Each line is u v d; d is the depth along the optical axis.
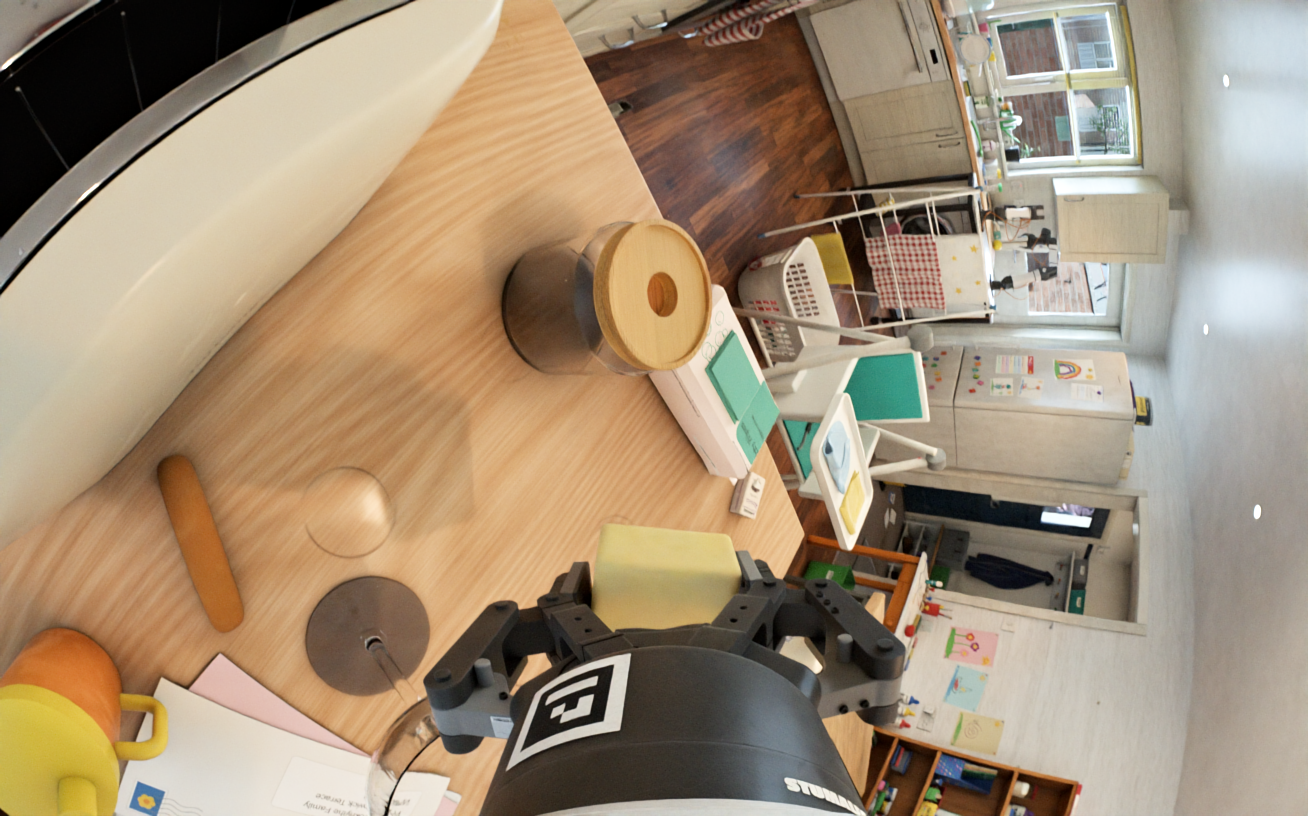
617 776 0.056
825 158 2.762
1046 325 3.612
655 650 0.090
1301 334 0.912
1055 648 2.060
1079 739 1.657
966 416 2.879
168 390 0.126
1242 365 1.456
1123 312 3.003
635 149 1.575
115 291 0.053
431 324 0.285
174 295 0.070
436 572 0.297
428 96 0.109
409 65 0.093
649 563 0.187
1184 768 1.210
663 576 0.185
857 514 1.467
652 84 1.601
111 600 0.137
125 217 0.052
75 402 0.052
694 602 0.190
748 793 0.053
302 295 0.220
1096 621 2.015
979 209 2.355
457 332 0.299
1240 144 1.151
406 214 0.262
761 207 2.214
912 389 1.514
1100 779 1.456
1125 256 2.425
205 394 0.183
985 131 2.736
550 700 0.082
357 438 0.253
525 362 0.342
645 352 0.282
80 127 0.054
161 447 0.165
